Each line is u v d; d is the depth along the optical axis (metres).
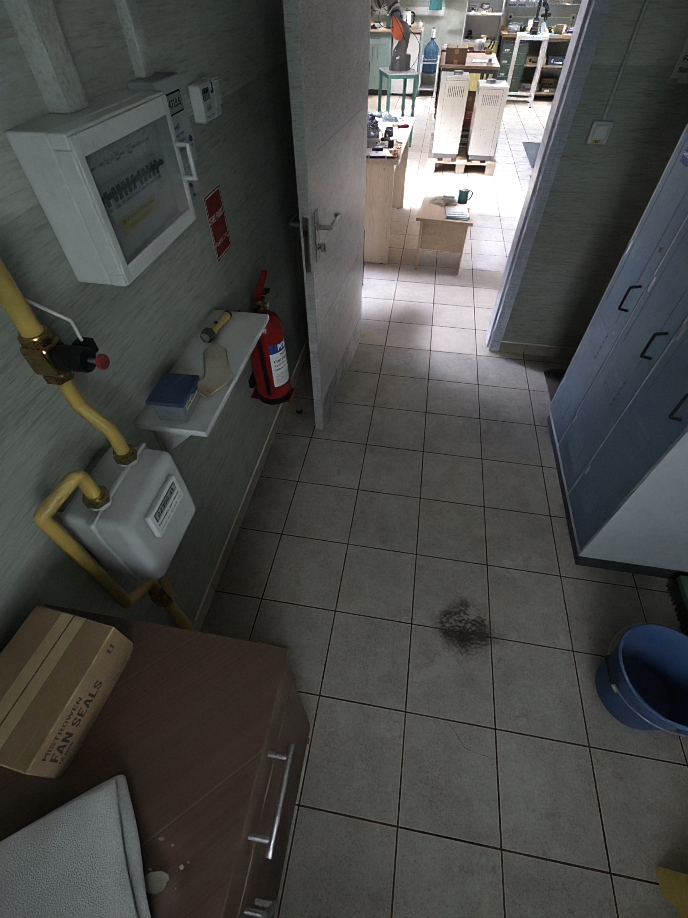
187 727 0.688
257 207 1.664
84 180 0.681
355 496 2.035
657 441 1.317
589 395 1.834
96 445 0.937
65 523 0.820
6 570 0.751
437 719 1.437
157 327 1.107
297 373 2.598
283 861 1.134
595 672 1.533
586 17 1.670
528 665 1.548
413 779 1.331
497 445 2.253
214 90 1.166
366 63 1.790
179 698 0.715
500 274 3.489
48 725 0.604
